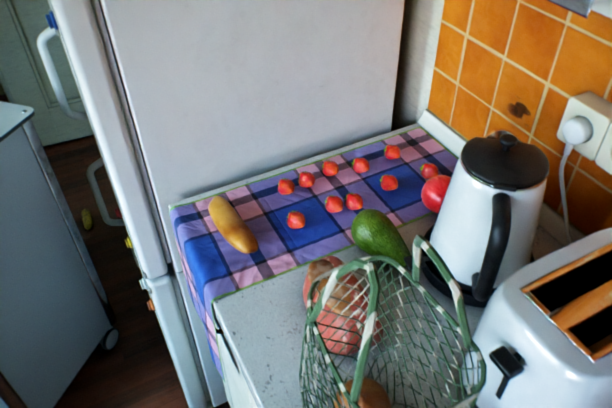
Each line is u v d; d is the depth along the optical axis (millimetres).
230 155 1031
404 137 1142
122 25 791
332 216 964
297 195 1007
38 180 1285
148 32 815
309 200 996
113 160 919
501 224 661
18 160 1213
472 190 722
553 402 550
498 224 663
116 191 969
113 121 875
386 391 713
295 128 1067
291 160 1114
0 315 1253
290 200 997
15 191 1222
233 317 804
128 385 1657
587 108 756
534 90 881
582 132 755
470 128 1059
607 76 753
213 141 992
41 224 1324
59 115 2518
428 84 1147
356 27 990
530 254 798
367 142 1132
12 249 1248
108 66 824
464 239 766
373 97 1116
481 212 727
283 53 950
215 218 920
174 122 930
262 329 788
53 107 2484
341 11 955
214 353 958
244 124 1003
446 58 1058
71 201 2295
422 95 1180
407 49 1176
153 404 1610
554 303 659
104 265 2023
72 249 1456
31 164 1253
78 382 1666
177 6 813
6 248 1230
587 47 767
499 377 616
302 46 960
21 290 1302
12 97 2407
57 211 1370
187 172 1007
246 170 1072
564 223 905
